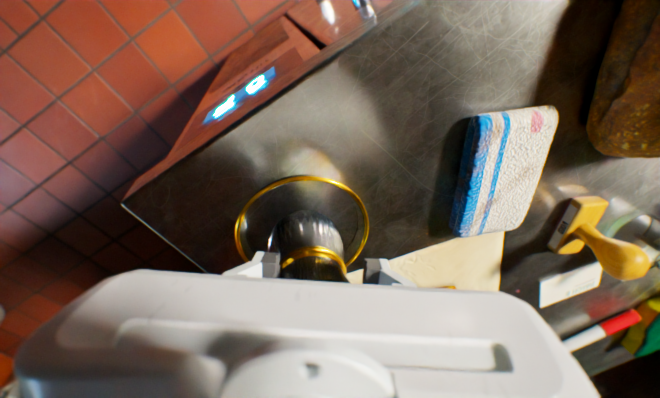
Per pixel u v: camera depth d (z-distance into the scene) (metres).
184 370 0.087
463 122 0.240
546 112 0.230
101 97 1.004
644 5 0.194
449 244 0.308
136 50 0.951
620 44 0.211
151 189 0.228
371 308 0.135
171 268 1.422
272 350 0.094
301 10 0.610
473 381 0.101
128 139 1.088
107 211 1.220
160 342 0.113
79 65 0.948
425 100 0.226
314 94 0.211
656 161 0.296
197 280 0.148
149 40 0.943
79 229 1.243
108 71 0.968
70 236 1.253
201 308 0.129
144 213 0.238
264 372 0.093
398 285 0.169
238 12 0.941
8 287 1.336
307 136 0.226
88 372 0.086
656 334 0.441
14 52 0.906
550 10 0.206
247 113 0.213
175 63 0.987
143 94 1.019
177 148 0.310
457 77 0.220
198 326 0.121
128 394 0.087
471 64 0.217
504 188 0.254
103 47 0.933
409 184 0.263
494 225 0.276
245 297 0.138
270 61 0.390
